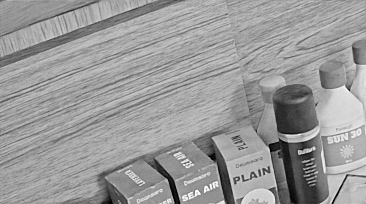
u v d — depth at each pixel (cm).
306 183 81.0
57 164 83.8
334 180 88.0
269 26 92.1
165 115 88.2
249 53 92.0
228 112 92.2
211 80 89.6
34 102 80.2
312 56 96.7
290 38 94.1
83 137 84.2
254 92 94.2
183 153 82.9
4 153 80.4
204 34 87.1
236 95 91.9
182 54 86.6
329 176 89.1
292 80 96.4
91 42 81.0
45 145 82.4
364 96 89.1
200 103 89.9
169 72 86.6
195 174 78.3
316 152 79.7
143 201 77.2
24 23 75.6
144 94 86.0
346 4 96.6
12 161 81.1
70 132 83.3
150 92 86.3
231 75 90.6
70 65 80.8
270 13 91.6
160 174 79.5
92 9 79.3
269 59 93.7
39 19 76.2
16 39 76.5
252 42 91.7
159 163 82.2
